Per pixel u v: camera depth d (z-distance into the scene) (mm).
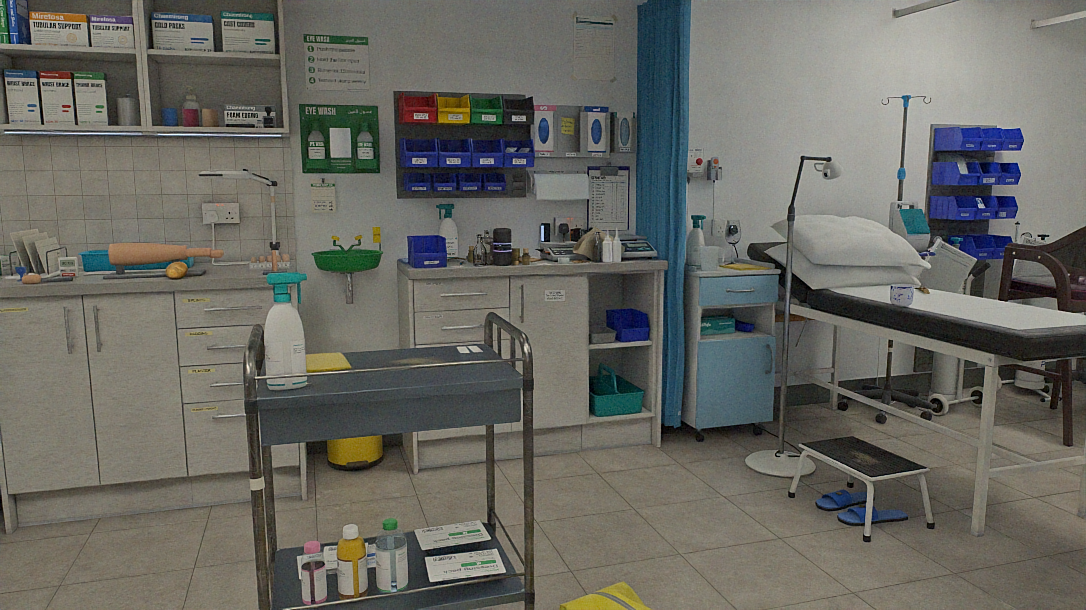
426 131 3584
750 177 4136
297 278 1730
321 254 3404
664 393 3761
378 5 3462
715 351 3706
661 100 3617
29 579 2500
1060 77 4658
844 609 2314
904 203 4059
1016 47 4529
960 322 2798
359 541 1873
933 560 2612
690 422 3796
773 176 4176
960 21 4387
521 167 3734
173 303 2873
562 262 3442
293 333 1726
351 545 1856
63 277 2785
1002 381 4692
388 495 3174
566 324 3508
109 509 2971
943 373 4296
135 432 2899
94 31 2989
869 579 2488
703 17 3926
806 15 4095
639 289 3796
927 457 3589
